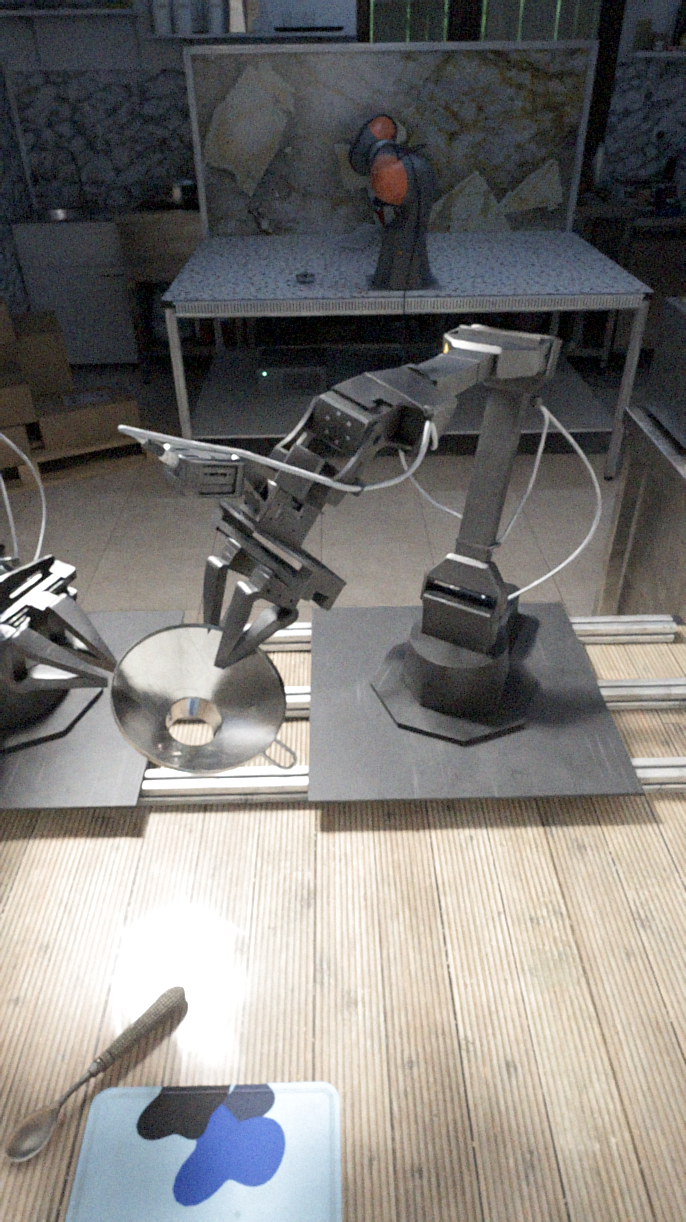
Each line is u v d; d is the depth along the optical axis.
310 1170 0.623
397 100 3.760
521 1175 0.620
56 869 0.859
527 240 3.900
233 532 0.633
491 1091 0.671
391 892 0.831
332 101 3.758
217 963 0.768
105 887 0.840
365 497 3.411
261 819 0.912
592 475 0.923
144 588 2.849
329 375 4.015
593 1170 0.622
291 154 3.881
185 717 1.045
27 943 0.788
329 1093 0.669
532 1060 0.691
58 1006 0.735
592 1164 0.626
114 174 4.635
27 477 3.465
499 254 3.640
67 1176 0.624
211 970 0.762
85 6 4.058
